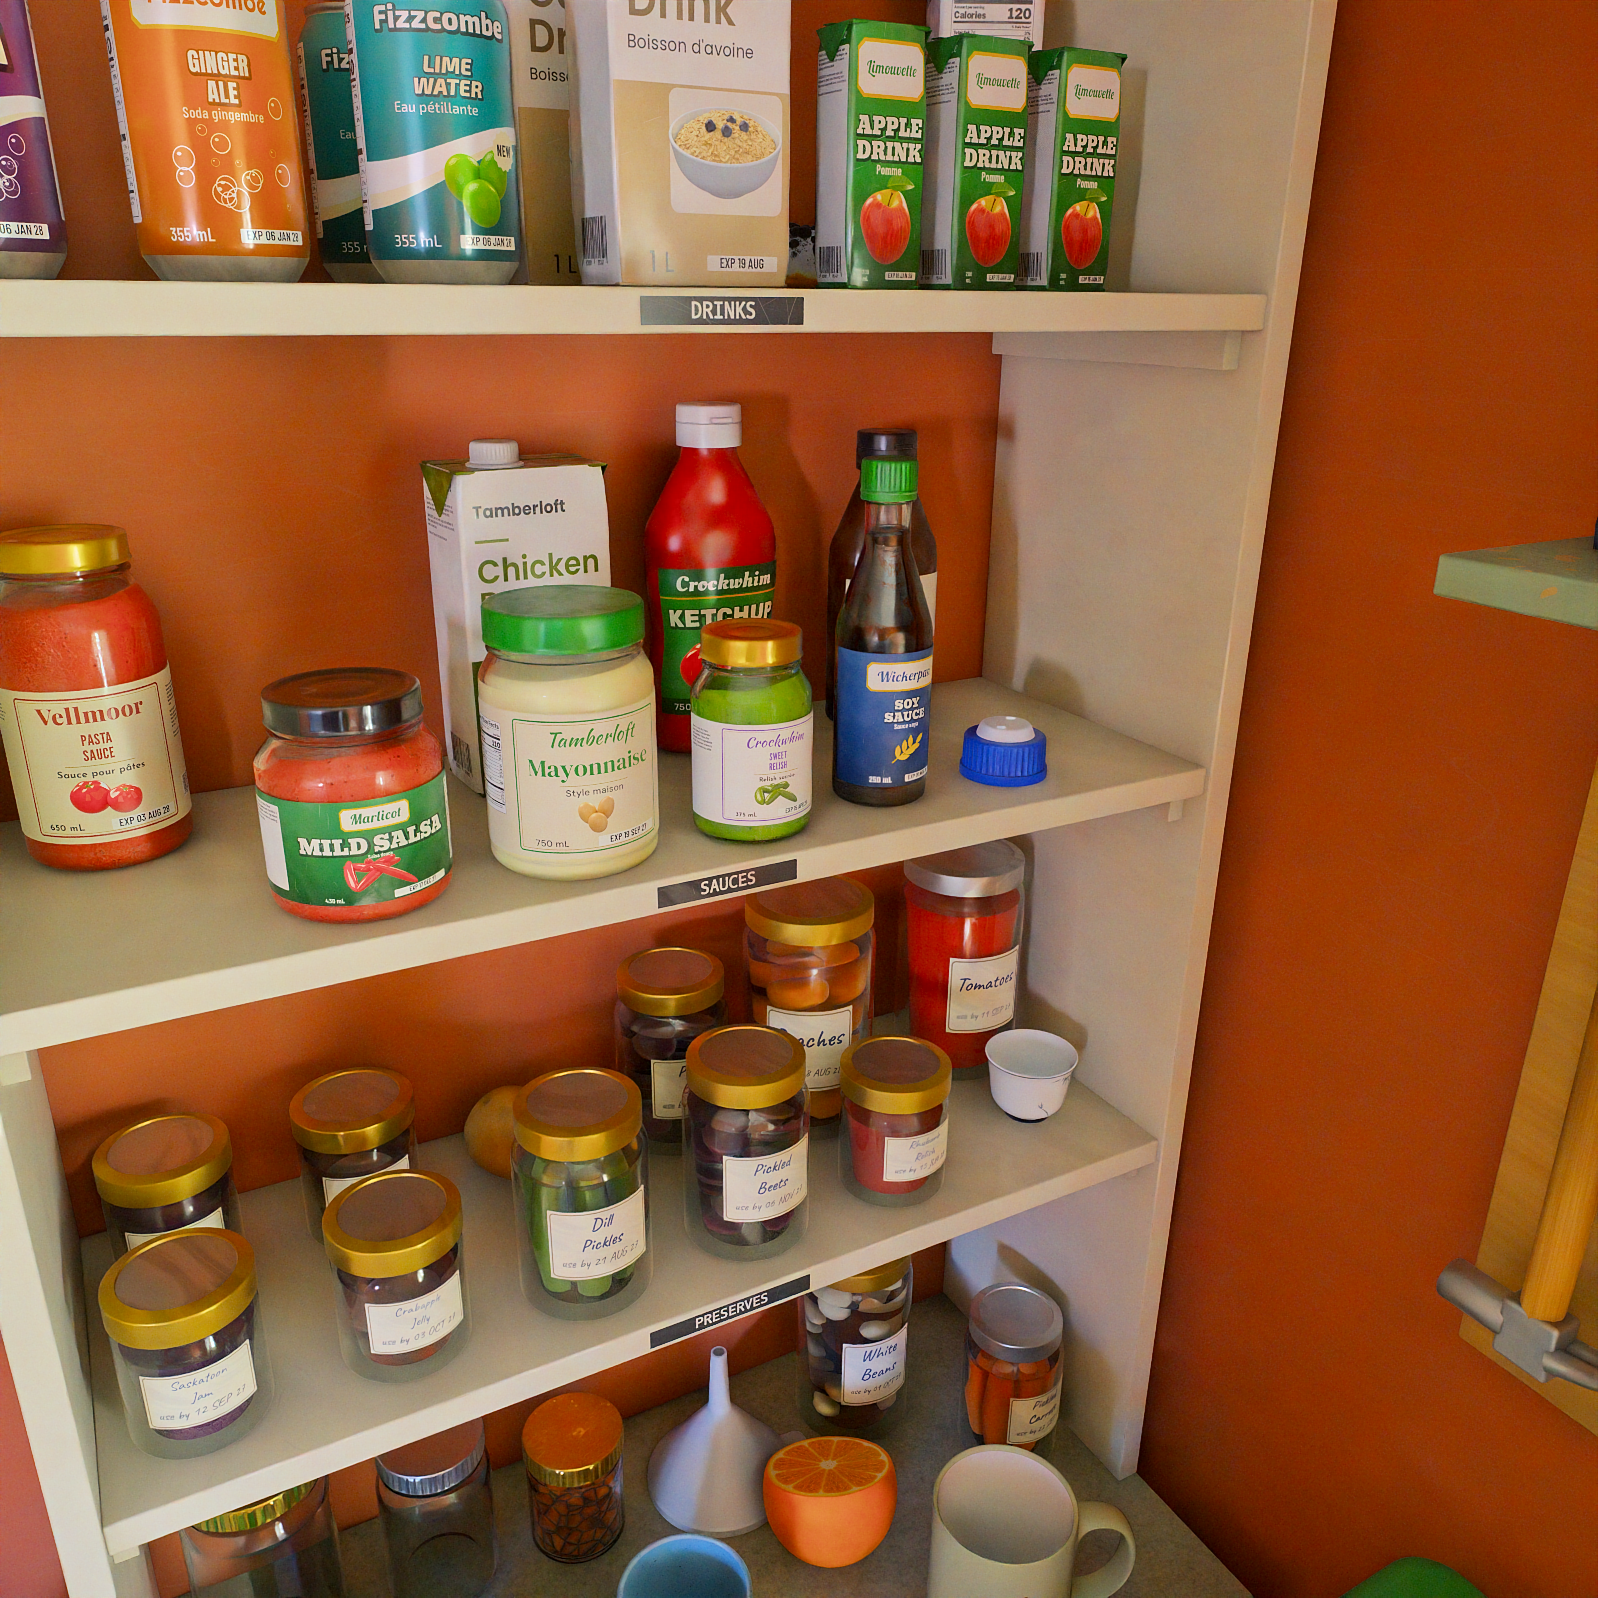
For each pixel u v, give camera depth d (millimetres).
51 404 691
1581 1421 748
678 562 811
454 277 564
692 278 627
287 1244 835
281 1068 870
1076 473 908
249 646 776
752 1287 803
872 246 668
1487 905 766
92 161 666
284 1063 870
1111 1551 1002
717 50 598
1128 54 806
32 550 625
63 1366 610
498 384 797
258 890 660
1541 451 695
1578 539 603
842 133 648
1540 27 660
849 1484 960
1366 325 773
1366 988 851
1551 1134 735
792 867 714
